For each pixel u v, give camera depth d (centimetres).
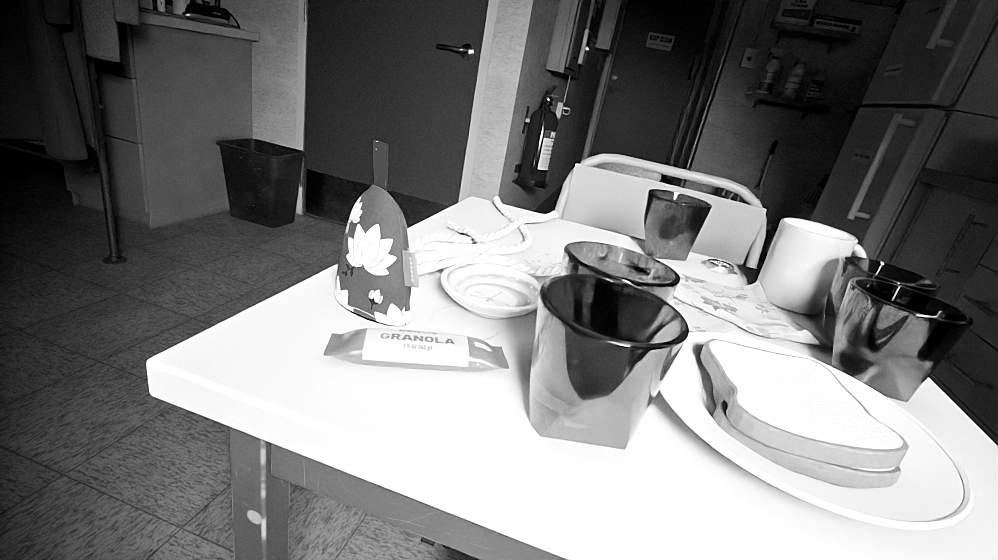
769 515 27.0
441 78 230.4
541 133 245.9
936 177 139.6
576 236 71.0
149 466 108.4
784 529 26.3
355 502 33.6
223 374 29.5
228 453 115.5
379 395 30.3
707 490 27.9
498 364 34.4
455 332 39.2
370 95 243.0
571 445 29.3
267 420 28.1
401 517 32.8
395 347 32.8
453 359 33.5
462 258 45.5
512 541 30.7
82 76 147.2
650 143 534.9
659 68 509.2
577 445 29.4
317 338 34.8
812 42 308.0
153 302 168.2
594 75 461.6
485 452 27.5
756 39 313.5
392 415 28.9
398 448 26.5
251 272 201.7
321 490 34.1
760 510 27.3
